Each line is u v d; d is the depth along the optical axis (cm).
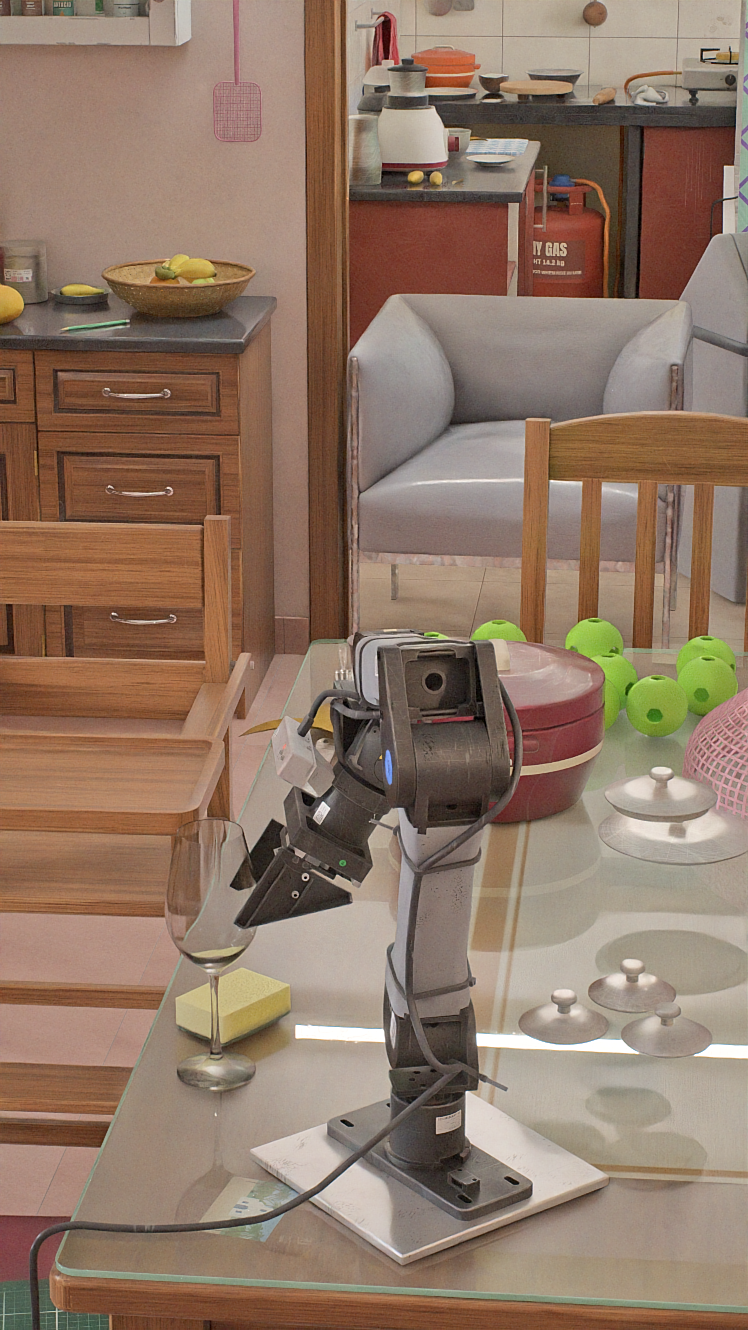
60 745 315.4
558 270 894.0
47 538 341.5
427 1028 213.1
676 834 266.3
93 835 341.3
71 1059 405.6
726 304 612.2
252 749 535.3
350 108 784.9
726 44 916.8
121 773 307.5
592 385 596.2
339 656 345.7
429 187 692.0
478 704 202.8
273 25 552.1
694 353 628.9
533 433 377.4
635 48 920.3
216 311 550.1
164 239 568.5
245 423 539.1
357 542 562.3
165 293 537.9
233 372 527.5
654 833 266.7
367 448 556.2
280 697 565.7
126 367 529.4
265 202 563.7
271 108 557.4
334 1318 202.6
